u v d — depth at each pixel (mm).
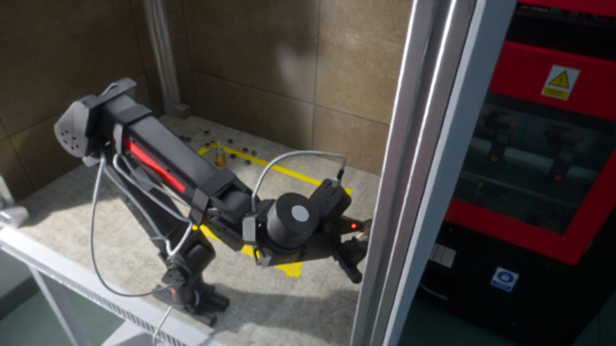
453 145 429
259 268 872
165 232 663
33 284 1813
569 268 1390
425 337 1741
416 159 349
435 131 327
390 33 910
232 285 836
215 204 553
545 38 1074
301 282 848
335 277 861
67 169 1096
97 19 1038
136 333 1460
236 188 586
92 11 1020
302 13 982
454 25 279
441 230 1562
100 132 604
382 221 405
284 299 814
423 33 292
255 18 1050
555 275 1426
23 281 1771
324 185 584
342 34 964
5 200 934
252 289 830
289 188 1082
